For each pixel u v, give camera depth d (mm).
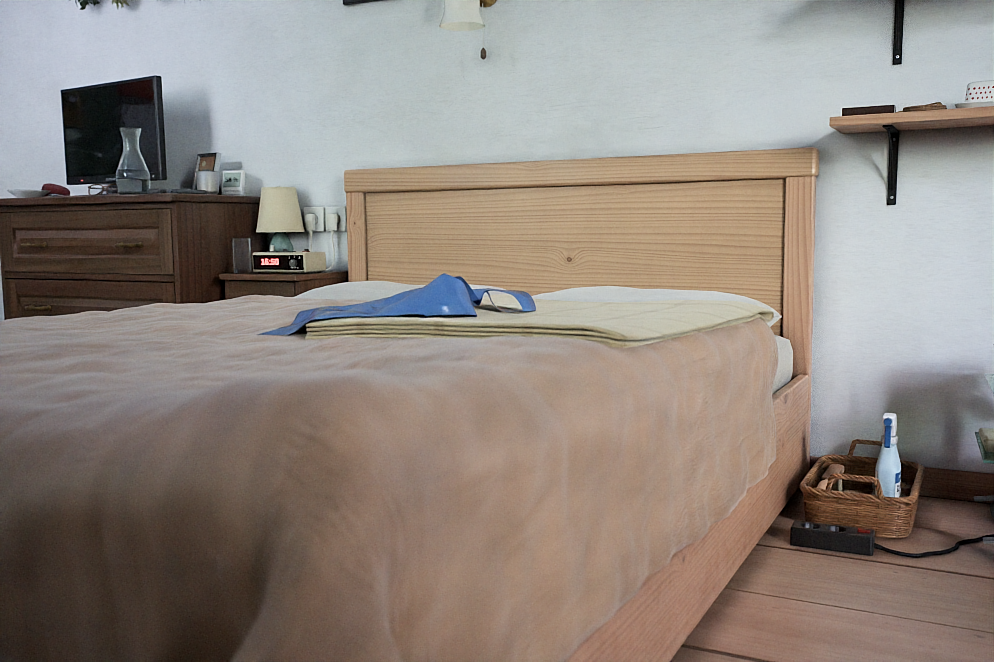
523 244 2809
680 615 1487
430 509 779
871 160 2415
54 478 817
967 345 2359
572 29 2741
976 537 2106
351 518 694
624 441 1201
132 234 3041
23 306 3310
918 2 2334
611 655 1213
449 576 806
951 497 2397
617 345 1352
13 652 848
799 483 2398
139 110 3227
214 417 782
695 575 1557
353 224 3065
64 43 3679
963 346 2363
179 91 3442
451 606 806
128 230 3052
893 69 2373
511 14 2823
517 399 981
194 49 3390
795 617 1684
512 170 2784
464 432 860
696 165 2537
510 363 1093
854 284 2463
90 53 3623
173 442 777
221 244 3121
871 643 1579
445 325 1521
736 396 1719
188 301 3003
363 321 1588
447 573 803
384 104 3055
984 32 2277
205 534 728
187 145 3451
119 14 3535
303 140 3214
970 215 2328
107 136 3344
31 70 3777
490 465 878
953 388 2383
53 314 3248
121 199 3002
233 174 3240
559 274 2766
